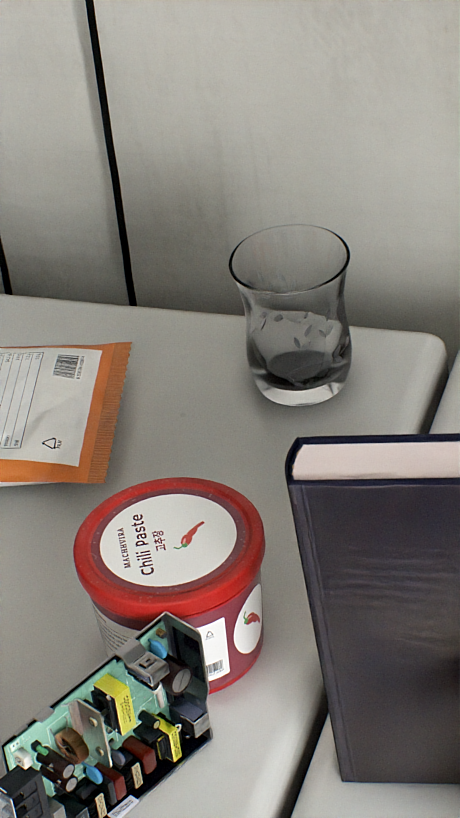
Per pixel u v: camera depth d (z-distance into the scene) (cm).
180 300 173.2
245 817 118.5
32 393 144.7
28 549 137.7
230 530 124.3
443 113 155.3
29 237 173.7
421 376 147.9
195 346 152.9
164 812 119.3
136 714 120.8
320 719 126.8
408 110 156.0
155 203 167.9
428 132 156.6
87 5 155.3
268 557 134.8
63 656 129.8
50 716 115.0
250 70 157.8
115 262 172.7
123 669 118.3
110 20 158.6
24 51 162.6
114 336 154.9
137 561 123.1
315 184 162.4
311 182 162.4
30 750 114.8
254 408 146.7
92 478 138.9
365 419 144.5
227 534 124.1
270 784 120.4
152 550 123.7
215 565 122.1
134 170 166.5
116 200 165.6
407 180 159.7
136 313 156.8
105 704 116.4
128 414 147.6
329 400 146.5
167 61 159.4
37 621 132.4
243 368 150.3
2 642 131.3
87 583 122.1
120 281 173.8
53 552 137.3
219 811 118.9
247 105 159.8
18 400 144.2
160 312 156.7
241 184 164.4
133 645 118.0
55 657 129.8
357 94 156.4
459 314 166.0
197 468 142.3
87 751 115.2
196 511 125.9
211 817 118.7
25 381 145.8
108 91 162.6
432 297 165.7
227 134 161.9
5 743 113.5
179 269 171.3
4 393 145.0
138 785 120.1
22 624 132.3
